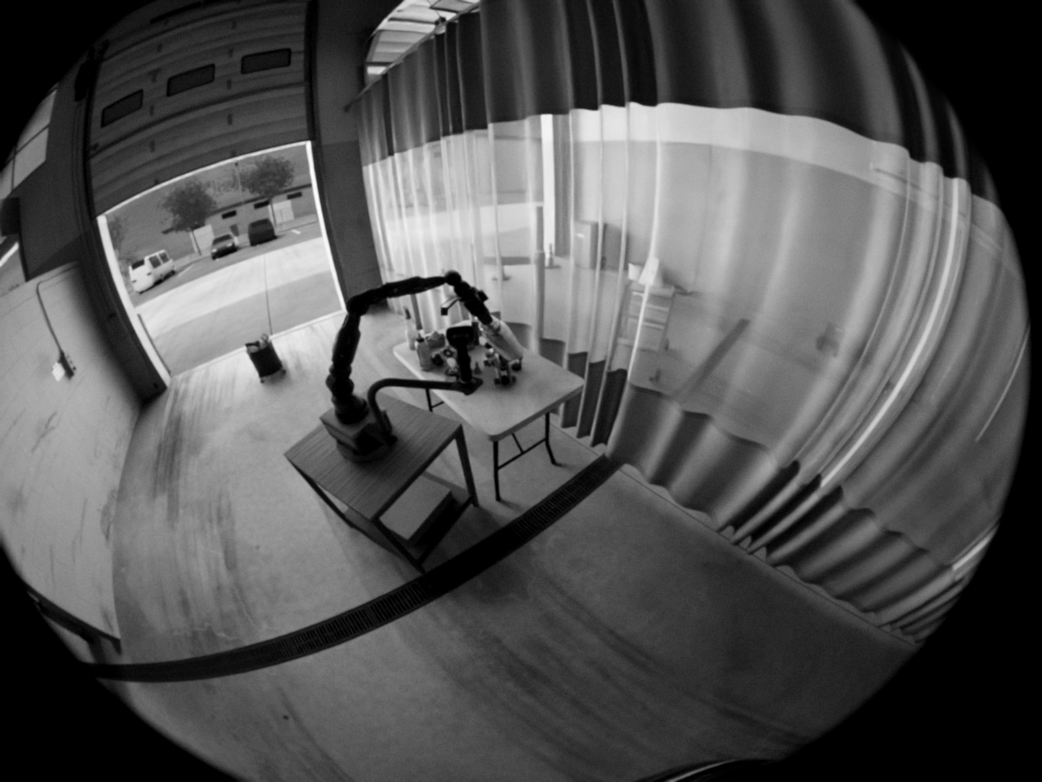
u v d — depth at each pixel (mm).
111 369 1912
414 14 1690
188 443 1986
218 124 1833
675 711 486
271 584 1117
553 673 809
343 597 1135
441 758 380
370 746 389
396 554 1276
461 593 1204
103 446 1379
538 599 1160
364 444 1031
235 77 1576
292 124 2393
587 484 1739
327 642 897
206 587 965
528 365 1589
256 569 1176
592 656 862
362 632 977
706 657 706
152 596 720
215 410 2399
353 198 3414
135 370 2357
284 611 993
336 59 2180
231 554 1218
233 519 1441
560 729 529
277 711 429
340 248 3637
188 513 1390
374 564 1325
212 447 1979
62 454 752
